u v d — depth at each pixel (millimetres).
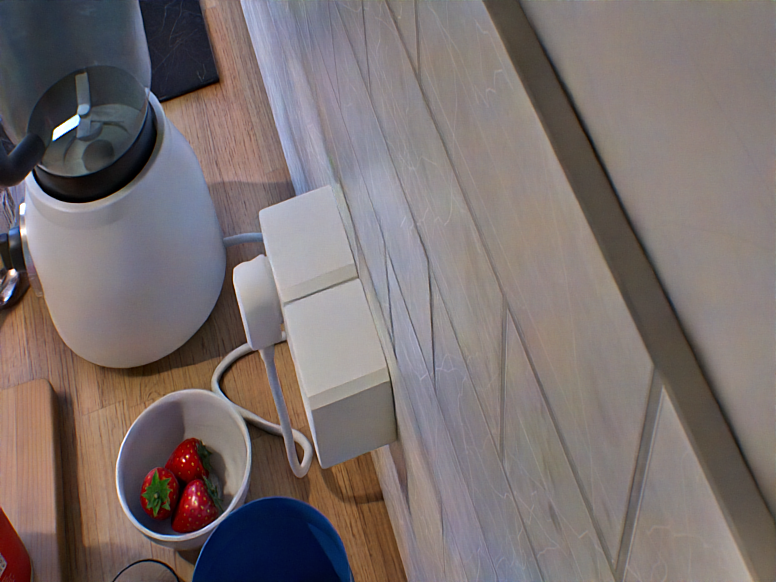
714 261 182
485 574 447
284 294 644
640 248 212
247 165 1045
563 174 225
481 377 359
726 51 161
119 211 831
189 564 838
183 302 903
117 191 829
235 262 986
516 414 321
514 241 276
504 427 342
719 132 169
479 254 319
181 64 1118
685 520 201
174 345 921
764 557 177
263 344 690
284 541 724
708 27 164
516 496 348
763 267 165
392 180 444
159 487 824
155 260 861
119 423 909
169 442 874
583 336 237
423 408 512
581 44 220
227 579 717
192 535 793
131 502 833
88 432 907
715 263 182
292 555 738
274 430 885
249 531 705
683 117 181
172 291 888
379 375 610
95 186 820
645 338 201
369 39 419
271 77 976
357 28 441
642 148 201
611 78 208
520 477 336
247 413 894
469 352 369
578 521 279
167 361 937
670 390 195
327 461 643
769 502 182
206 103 1094
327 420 615
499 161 272
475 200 308
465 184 316
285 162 1043
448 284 378
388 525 840
